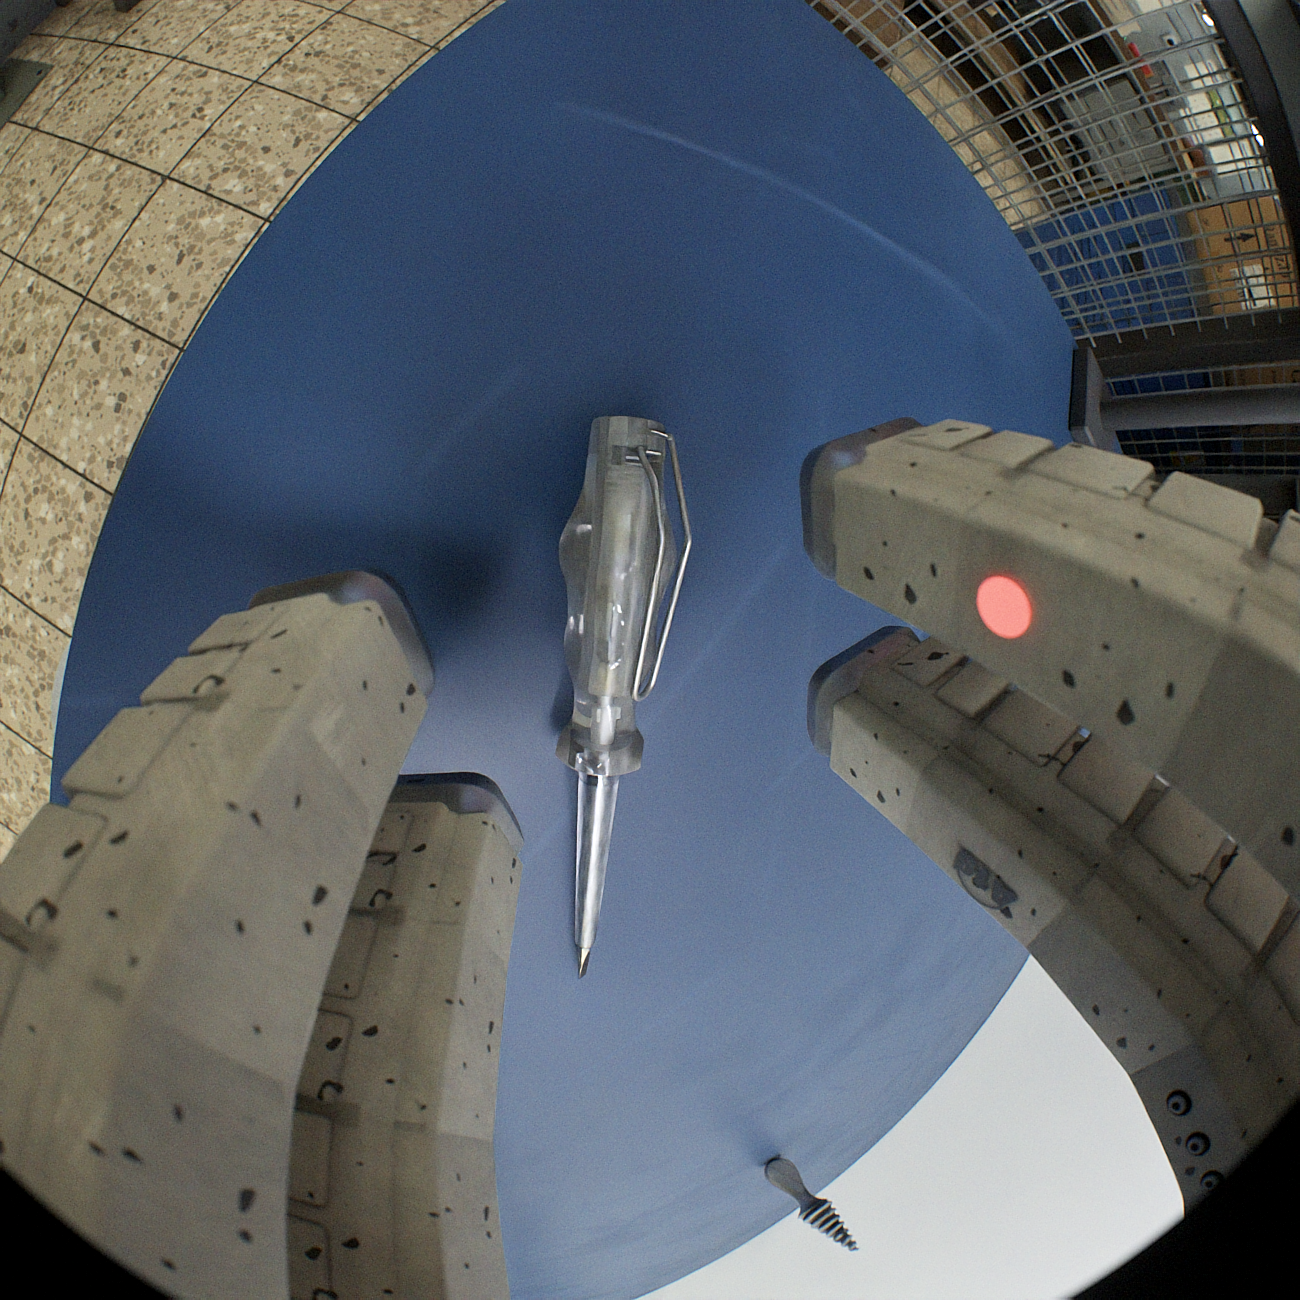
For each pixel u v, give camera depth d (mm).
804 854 140
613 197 104
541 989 107
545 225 99
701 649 119
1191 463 739
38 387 463
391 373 89
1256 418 118
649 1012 122
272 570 82
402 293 89
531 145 96
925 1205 164
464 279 93
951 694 52
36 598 484
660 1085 128
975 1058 279
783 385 125
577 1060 113
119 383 536
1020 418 181
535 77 94
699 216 113
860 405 136
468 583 97
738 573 122
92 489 529
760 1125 162
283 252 78
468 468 96
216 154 547
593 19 98
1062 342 207
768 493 124
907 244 146
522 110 94
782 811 134
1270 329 280
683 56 109
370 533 90
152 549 72
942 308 154
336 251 82
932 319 152
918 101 1250
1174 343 443
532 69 93
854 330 135
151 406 565
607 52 100
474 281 94
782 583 127
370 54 624
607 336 106
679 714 118
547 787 106
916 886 174
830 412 132
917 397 148
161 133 488
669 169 109
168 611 74
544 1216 113
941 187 158
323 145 625
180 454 74
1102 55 890
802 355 127
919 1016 211
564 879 108
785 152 124
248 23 502
